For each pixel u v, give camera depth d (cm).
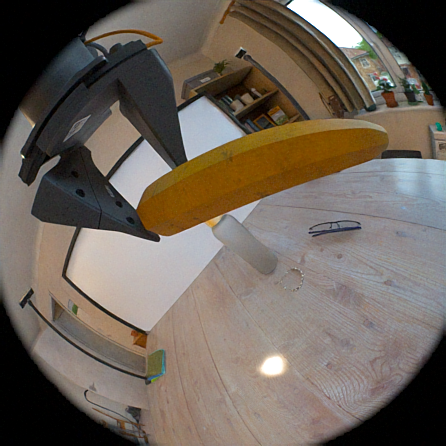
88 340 94.2
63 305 62.9
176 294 64.2
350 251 22.9
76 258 41.0
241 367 20.4
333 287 21.3
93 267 45.8
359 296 15.7
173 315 56.1
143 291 57.5
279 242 42.8
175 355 34.3
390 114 30.6
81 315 75.3
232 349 26.0
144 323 58.8
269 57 58.8
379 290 13.0
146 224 6.5
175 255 61.7
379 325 9.0
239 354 23.7
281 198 59.0
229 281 47.4
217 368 23.0
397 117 26.6
